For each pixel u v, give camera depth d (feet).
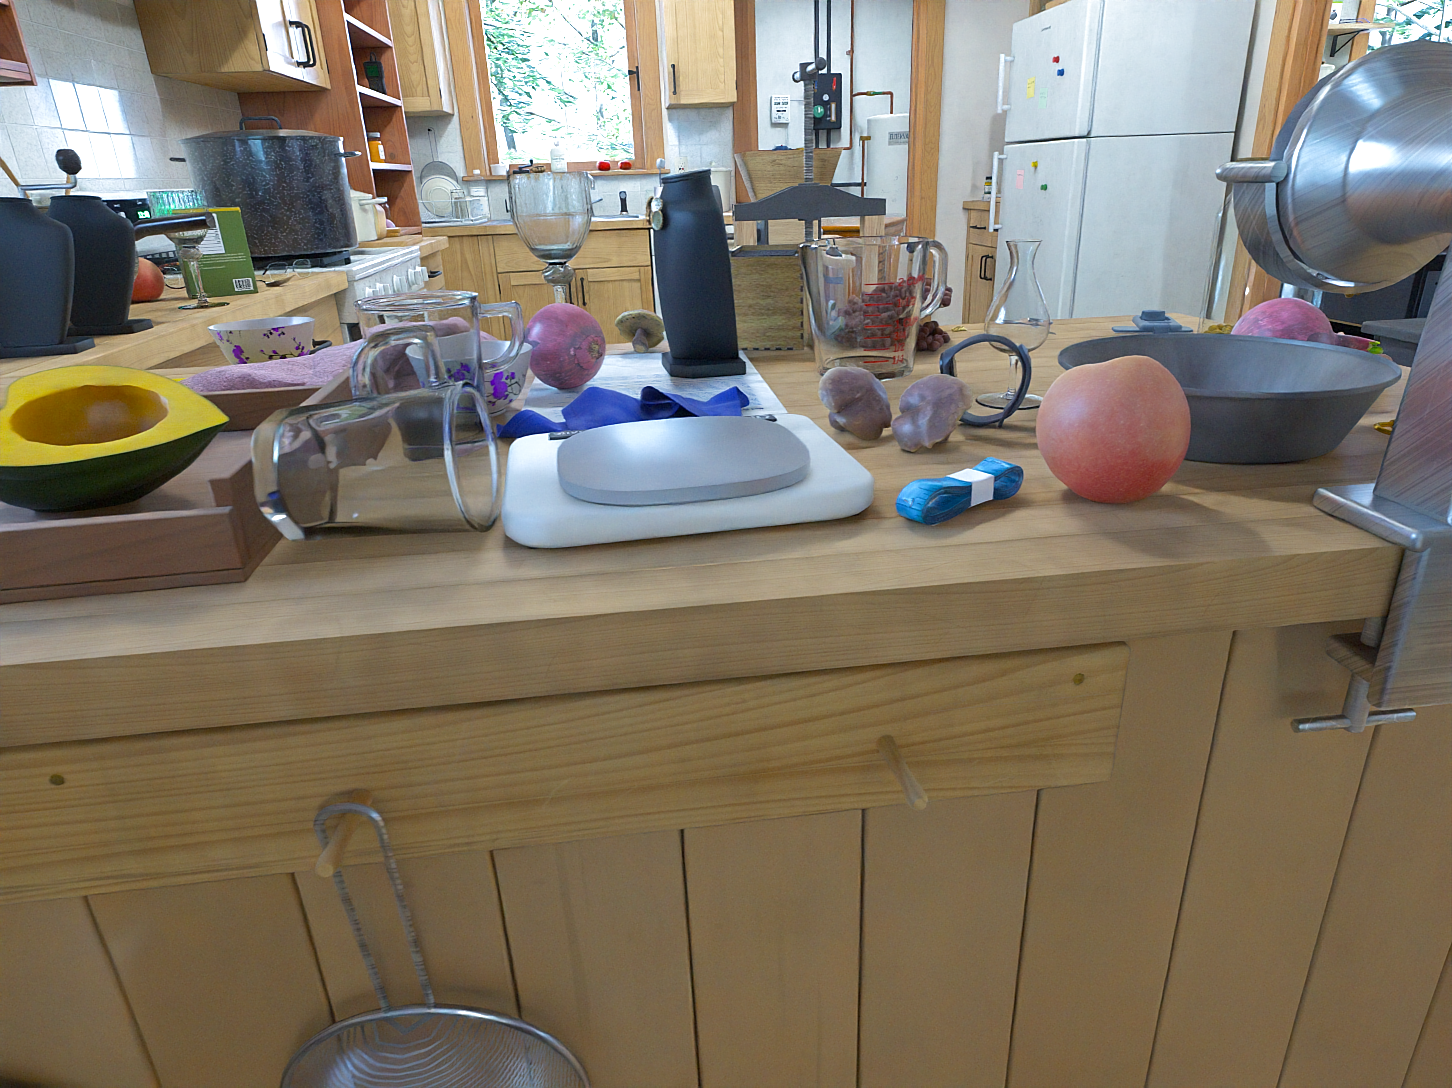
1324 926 2.009
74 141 7.057
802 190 8.987
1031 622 1.381
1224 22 11.240
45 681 1.221
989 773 1.646
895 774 1.490
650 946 1.784
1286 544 1.429
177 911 1.616
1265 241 1.549
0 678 1.211
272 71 8.554
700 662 1.336
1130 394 1.483
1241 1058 2.140
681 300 2.694
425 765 1.493
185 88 8.982
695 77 13.941
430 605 1.330
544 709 1.481
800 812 1.625
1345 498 1.502
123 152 7.751
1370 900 1.992
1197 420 1.759
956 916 1.856
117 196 7.228
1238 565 1.390
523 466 1.738
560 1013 1.820
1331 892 1.976
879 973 1.889
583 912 1.731
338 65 10.244
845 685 1.537
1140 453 1.497
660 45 14.646
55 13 6.945
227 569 1.424
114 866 1.490
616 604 1.312
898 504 1.564
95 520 1.372
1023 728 1.617
